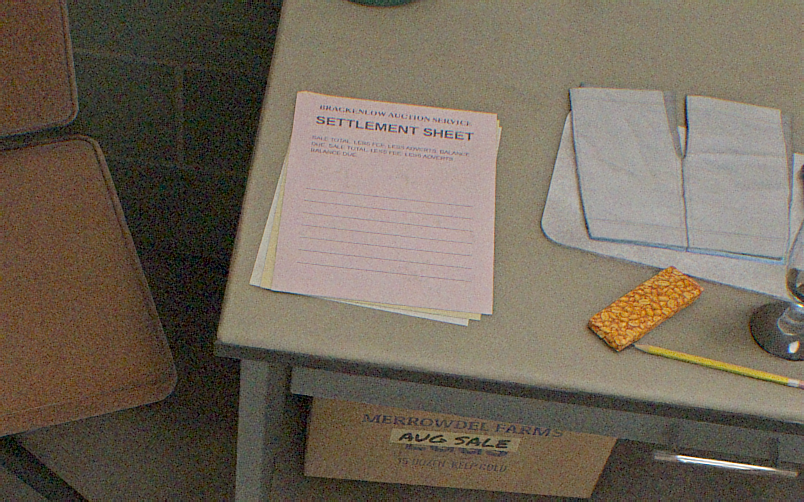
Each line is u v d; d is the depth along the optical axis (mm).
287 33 1549
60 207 1765
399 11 1579
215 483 2113
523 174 1456
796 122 1521
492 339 1339
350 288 1359
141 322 1685
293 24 1557
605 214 1418
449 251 1391
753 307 1379
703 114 1509
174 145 2136
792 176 1465
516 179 1452
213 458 2136
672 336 1353
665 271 1378
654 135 1482
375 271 1372
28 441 2133
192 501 2094
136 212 2274
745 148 1479
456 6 1589
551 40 1568
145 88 2046
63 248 1724
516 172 1457
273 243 1384
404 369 1326
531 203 1435
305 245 1384
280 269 1365
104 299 1691
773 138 1492
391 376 1337
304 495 2111
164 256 2342
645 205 1428
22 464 1980
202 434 2158
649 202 1430
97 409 1643
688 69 1556
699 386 1323
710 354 1344
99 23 1954
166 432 2156
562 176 1451
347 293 1355
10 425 1617
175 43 1967
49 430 2146
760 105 1532
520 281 1379
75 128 2132
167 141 2131
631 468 2171
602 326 1336
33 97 1778
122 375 1644
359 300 1353
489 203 1428
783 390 1327
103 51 1996
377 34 1556
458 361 1322
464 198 1430
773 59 1573
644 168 1455
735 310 1375
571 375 1321
